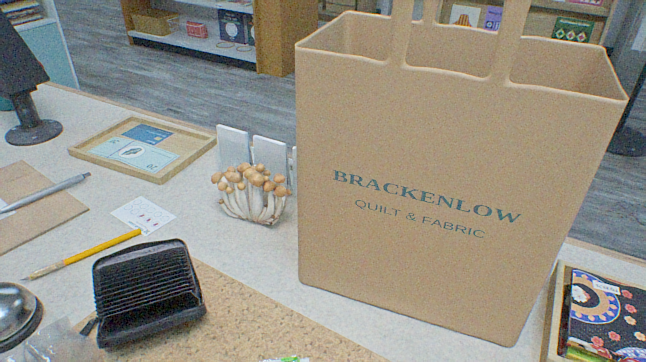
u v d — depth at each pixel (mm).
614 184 2426
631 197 2328
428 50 475
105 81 3340
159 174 701
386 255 468
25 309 461
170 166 721
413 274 469
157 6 4092
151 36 3875
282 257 581
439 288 467
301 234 495
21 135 798
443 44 466
